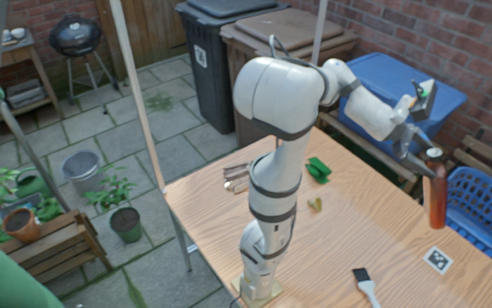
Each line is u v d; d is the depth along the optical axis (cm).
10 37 233.9
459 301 87.8
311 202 115.7
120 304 159.5
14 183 223.1
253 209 56.1
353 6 177.2
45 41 265.9
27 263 152.3
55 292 162.7
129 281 169.6
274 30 164.2
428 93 54.6
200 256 181.9
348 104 65.0
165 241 189.3
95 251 154.7
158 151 248.8
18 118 286.3
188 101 300.7
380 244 104.0
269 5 202.3
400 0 151.4
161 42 340.7
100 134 265.5
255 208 55.3
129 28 308.3
